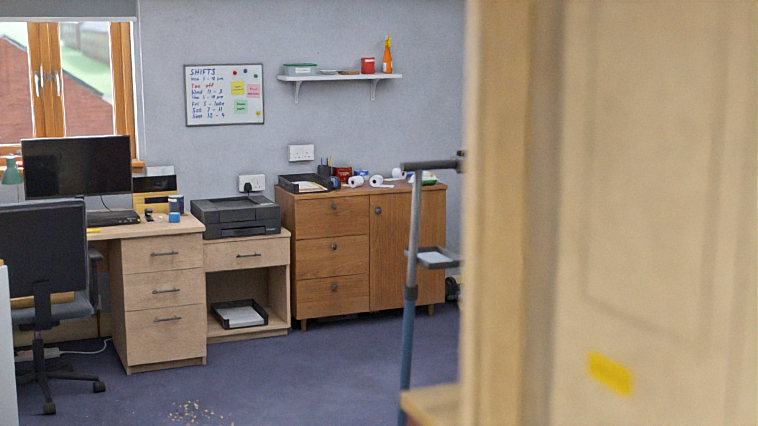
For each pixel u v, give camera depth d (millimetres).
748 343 1340
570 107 1695
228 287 5922
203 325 5186
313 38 5853
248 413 4617
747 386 1348
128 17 5423
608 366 1647
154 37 5518
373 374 5109
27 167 5123
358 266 5786
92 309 4685
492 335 1788
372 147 6115
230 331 5577
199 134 5708
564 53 1736
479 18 1707
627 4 1529
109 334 5713
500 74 1697
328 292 5745
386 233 5813
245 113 5770
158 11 5501
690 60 1406
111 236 4902
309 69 5723
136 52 5497
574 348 1739
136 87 5531
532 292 1811
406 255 3909
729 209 1355
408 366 3878
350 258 5758
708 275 1404
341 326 5883
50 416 4585
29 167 5126
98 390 4861
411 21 6060
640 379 1569
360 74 5879
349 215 5707
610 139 1596
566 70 1734
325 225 5664
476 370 1830
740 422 1366
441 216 5926
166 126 5631
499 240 1755
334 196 5644
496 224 1748
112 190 5302
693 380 1451
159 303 5078
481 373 1826
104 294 5673
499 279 1769
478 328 1815
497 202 1740
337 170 5969
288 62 5824
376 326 5883
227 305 5925
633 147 1542
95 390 4853
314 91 5914
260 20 5719
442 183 5948
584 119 1652
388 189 5760
